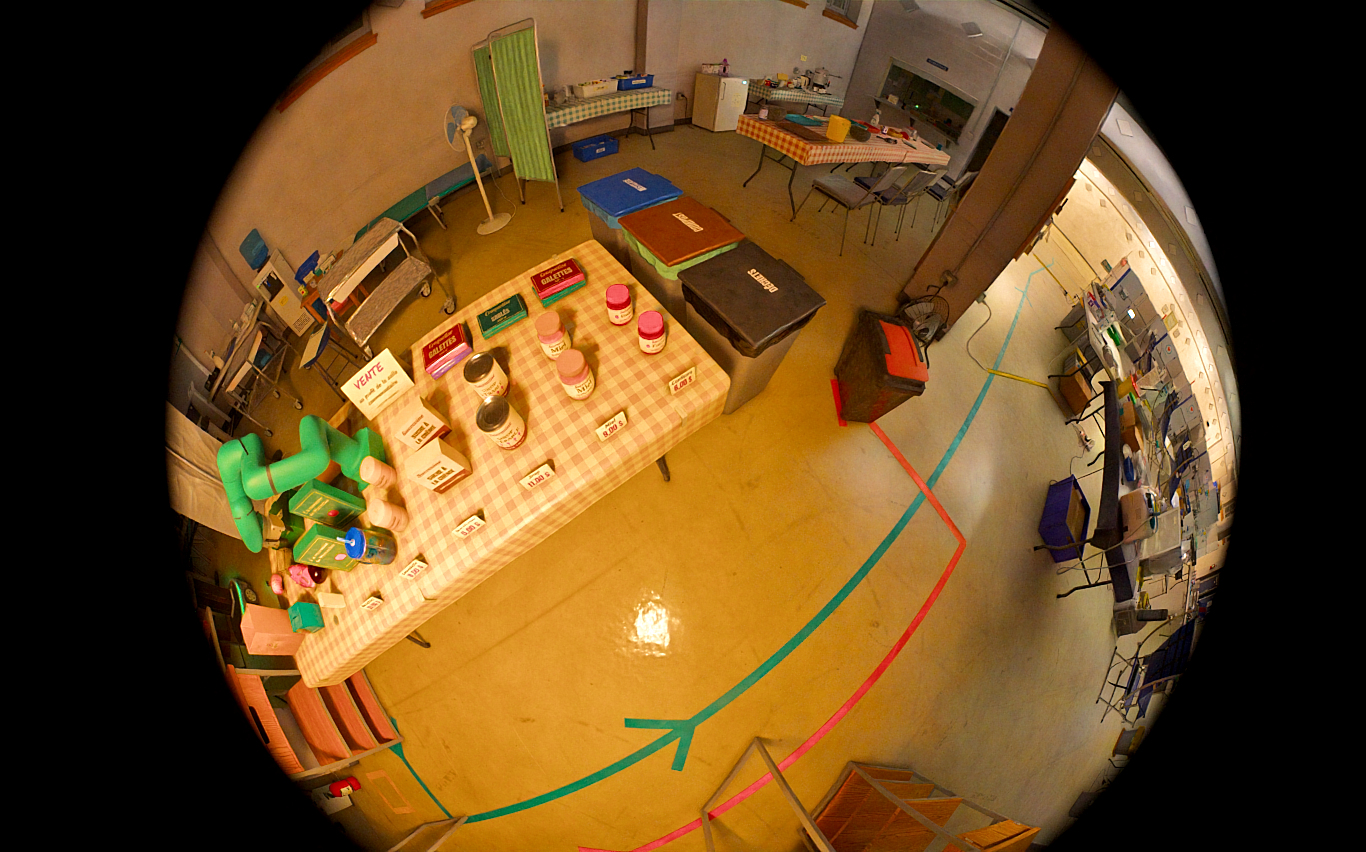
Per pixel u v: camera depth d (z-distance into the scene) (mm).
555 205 2314
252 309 845
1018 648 1185
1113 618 1157
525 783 808
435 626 1072
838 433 1660
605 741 985
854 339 1536
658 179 1424
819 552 1411
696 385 833
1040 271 3413
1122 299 3181
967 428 1774
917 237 2703
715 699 1118
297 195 817
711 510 1451
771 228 2345
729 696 1126
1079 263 5495
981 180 1102
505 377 755
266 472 255
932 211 3165
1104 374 2653
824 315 1991
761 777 951
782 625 1270
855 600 1328
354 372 1532
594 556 1323
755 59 2792
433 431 665
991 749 884
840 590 1344
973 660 1182
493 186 2509
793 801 560
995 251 1309
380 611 503
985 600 1329
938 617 1295
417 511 628
